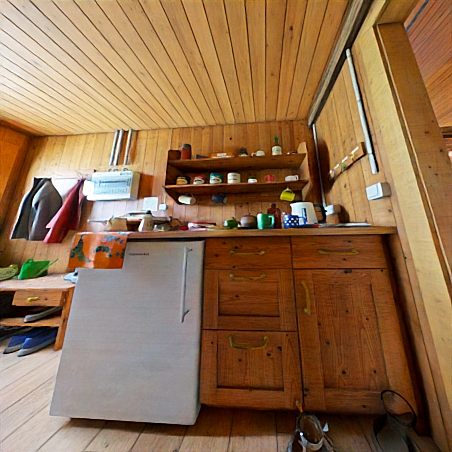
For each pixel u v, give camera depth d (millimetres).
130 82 943
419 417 441
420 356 448
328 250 534
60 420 486
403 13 522
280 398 454
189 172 1238
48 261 1087
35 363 703
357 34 656
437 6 789
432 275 392
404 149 452
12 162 1317
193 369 472
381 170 561
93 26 685
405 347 478
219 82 955
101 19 663
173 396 461
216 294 528
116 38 729
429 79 1574
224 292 535
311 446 356
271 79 943
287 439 431
